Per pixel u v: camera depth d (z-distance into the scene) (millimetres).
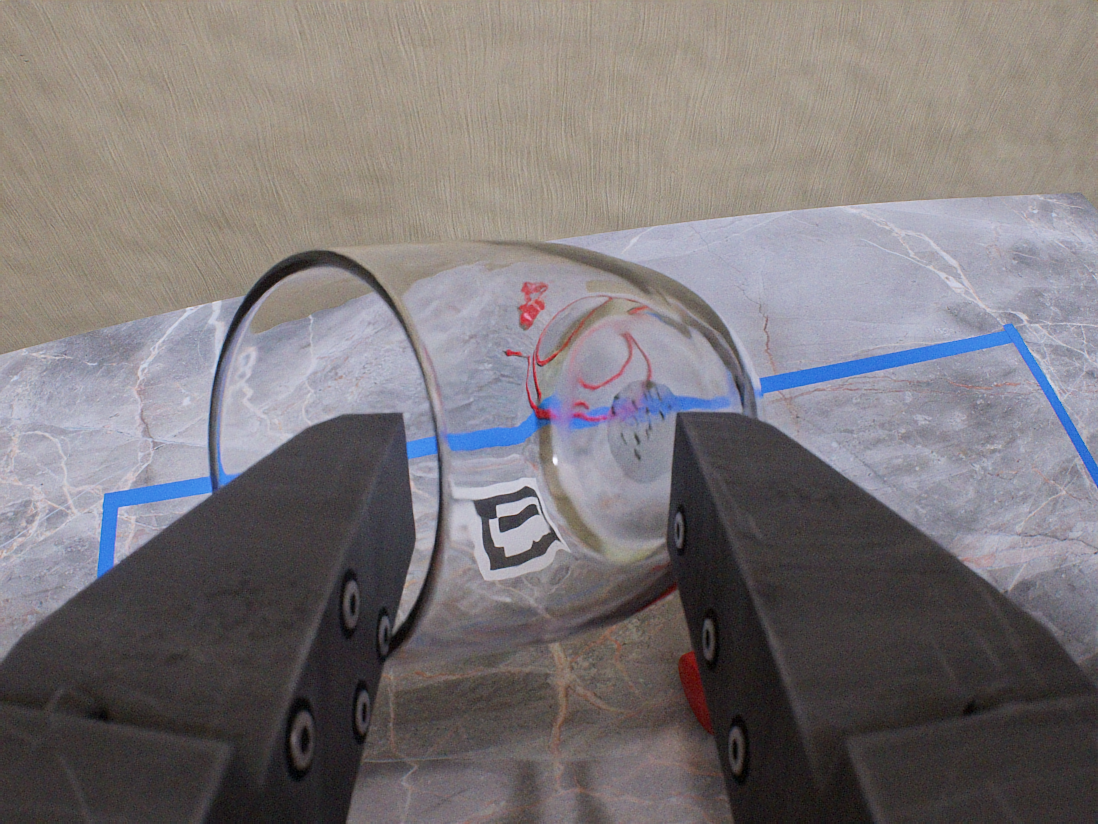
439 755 382
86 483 494
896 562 72
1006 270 613
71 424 529
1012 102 709
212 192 646
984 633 59
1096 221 670
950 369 539
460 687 407
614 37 596
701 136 709
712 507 86
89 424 528
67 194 595
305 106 594
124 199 622
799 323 571
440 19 552
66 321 730
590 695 402
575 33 586
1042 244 640
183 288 739
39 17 448
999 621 60
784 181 781
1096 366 537
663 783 368
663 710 395
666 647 418
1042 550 435
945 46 634
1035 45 638
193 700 54
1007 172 815
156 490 491
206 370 558
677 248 626
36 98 503
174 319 595
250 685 56
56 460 507
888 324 569
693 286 598
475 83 613
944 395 523
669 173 746
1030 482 470
